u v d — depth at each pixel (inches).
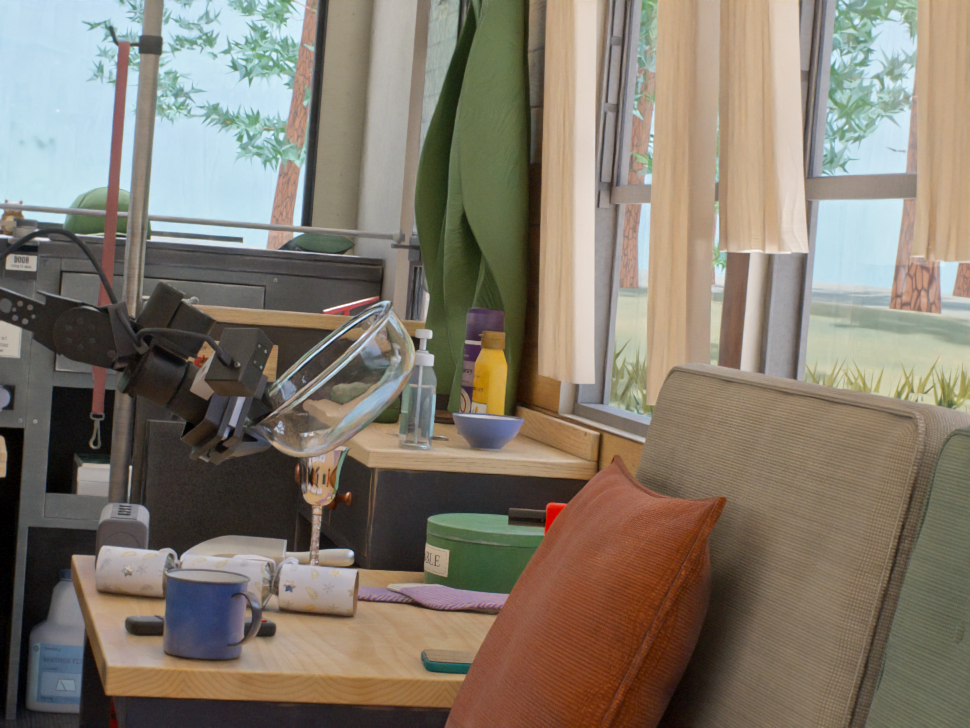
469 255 139.62
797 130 94.64
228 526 147.17
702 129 103.87
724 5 100.72
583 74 124.75
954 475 62.19
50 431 195.78
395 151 188.67
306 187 205.37
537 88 142.63
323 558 114.70
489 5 138.74
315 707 89.36
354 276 189.28
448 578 113.14
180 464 146.24
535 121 142.57
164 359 96.85
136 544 108.92
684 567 71.87
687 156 105.82
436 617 105.33
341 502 127.46
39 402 184.94
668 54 108.01
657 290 109.46
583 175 124.84
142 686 87.70
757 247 97.28
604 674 72.34
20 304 96.24
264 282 188.20
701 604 73.50
